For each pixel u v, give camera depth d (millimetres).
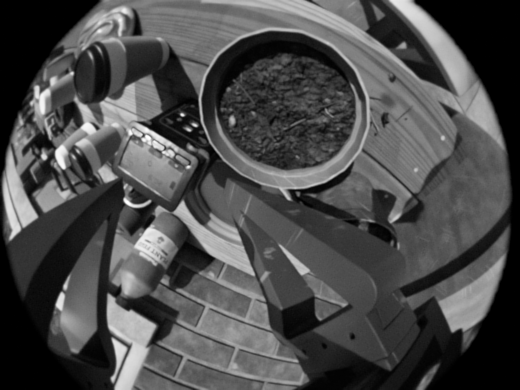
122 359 272
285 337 57
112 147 237
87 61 74
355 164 193
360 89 78
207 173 270
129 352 301
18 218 254
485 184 141
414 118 131
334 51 68
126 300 276
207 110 115
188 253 485
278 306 60
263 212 63
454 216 213
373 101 140
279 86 100
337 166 115
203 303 426
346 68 76
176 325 363
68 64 147
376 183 199
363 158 185
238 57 92
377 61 111
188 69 168
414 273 260
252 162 142
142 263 309
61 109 203
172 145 129
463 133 213
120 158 129
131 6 97
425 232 278
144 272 303
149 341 287
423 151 148
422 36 59
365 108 81
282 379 355
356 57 117
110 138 229
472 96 367
